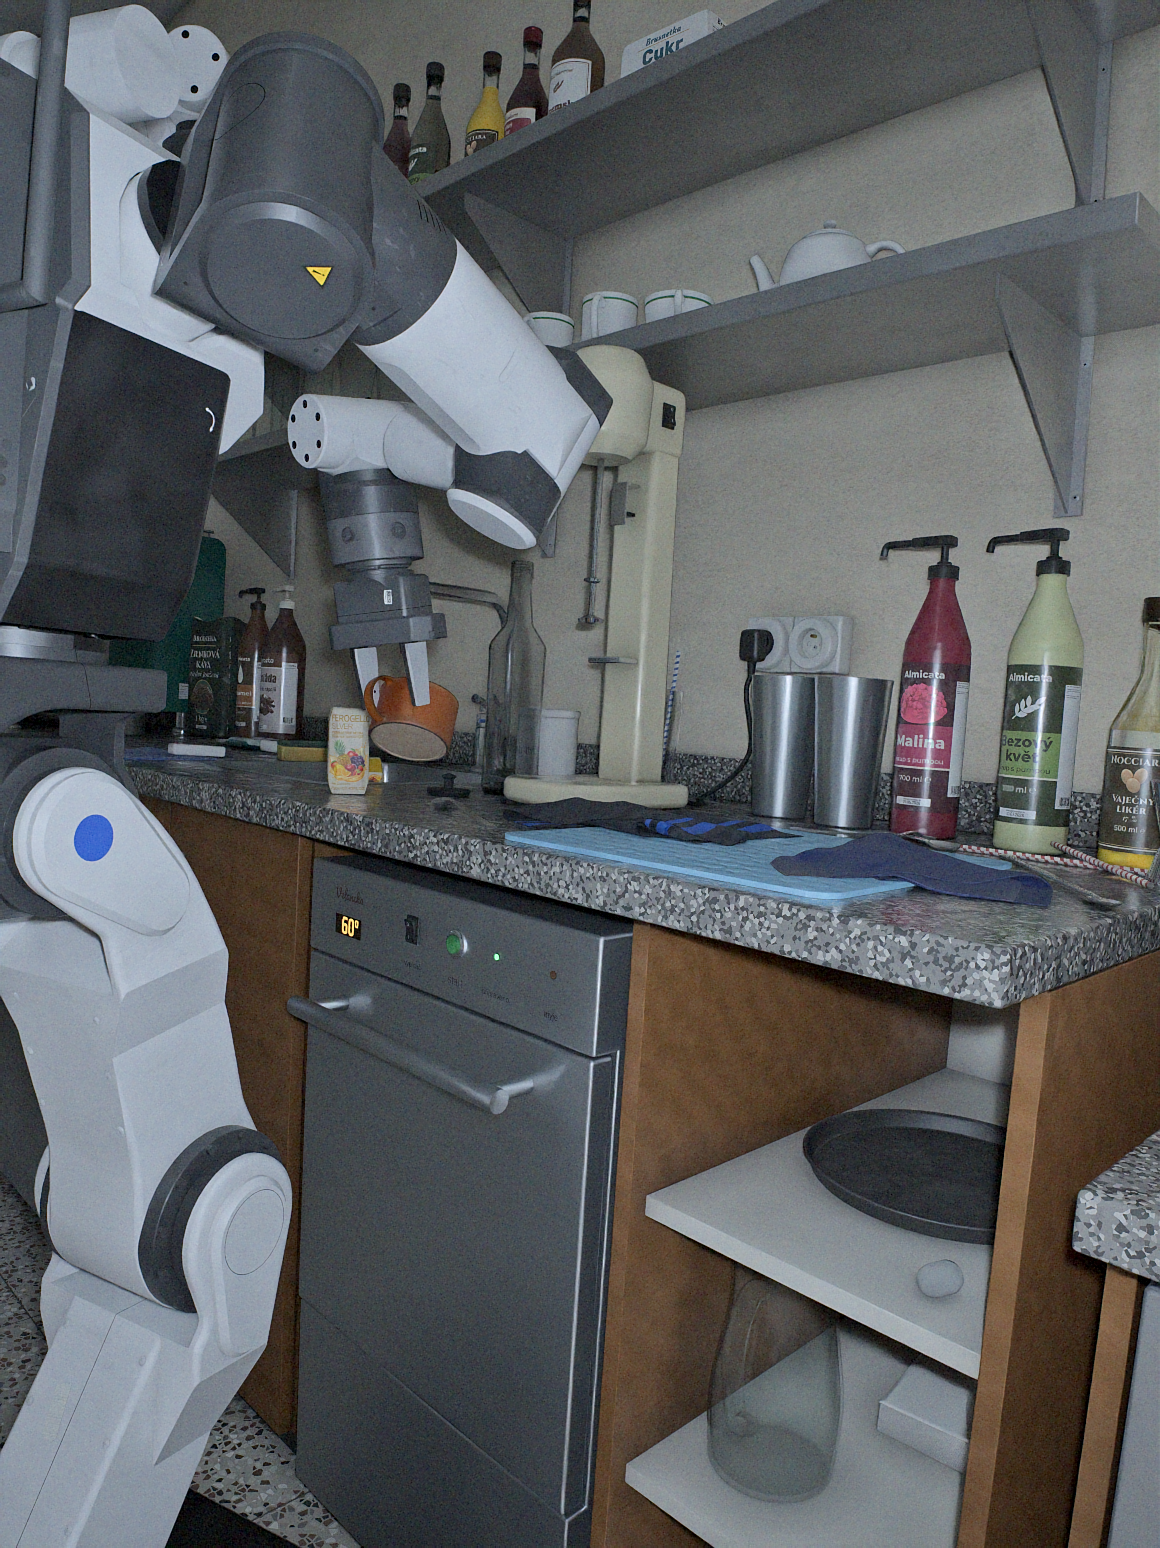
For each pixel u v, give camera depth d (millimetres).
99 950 749
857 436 1371
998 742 1241
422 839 966
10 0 2826
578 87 1527
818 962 669
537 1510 950
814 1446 946
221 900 1360
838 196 1386
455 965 1021
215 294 546
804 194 1423
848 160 1374
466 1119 1011
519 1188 957
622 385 1160
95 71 657
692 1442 944
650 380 1189
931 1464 928
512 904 998
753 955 970
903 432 1324
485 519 799
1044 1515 739
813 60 1215
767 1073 1005
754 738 1300
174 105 703
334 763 1230
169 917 723
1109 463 1147
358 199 544
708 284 1543
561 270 1749
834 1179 938
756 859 863
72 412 587
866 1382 1046
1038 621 1051
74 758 679
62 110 562
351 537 972
